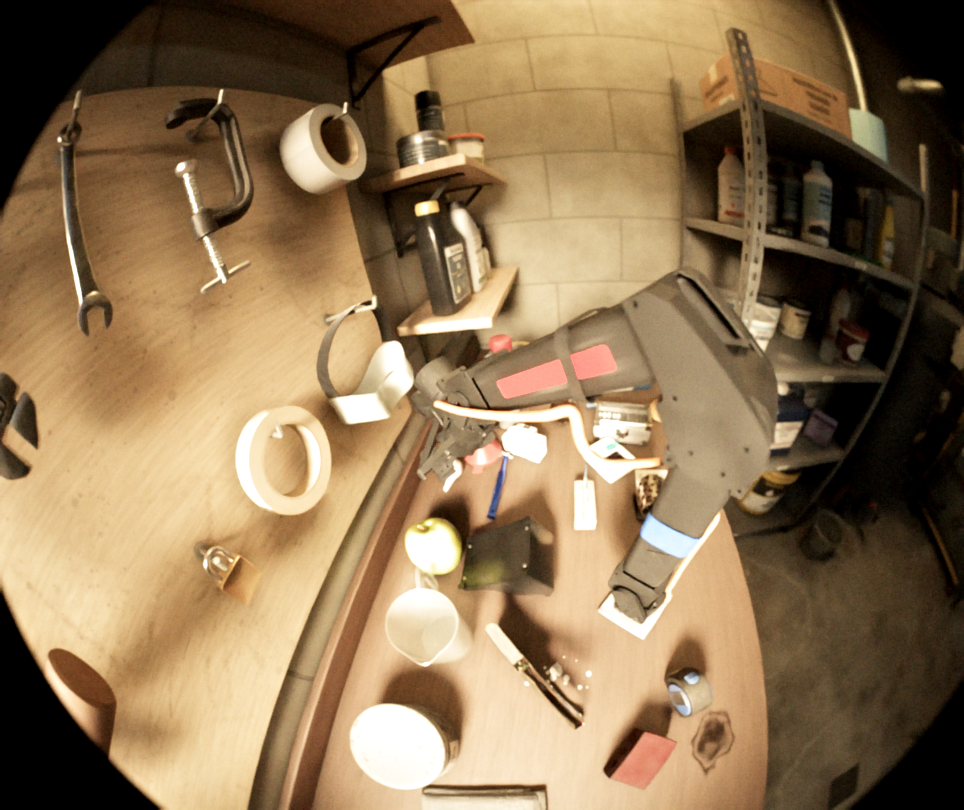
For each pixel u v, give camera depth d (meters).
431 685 0.292
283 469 0.280
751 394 0.118
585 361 0.188
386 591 0.425
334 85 0.265
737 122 0.373
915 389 0.436
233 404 0.219
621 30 0.391
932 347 0.317
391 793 0.134
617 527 0.482
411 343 0.650
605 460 0.205
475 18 0.415
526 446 0.627
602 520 0.500
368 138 0.400
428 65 0.542
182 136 0.088
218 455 0.197
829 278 0.709
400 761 0.157
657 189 0.732
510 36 0.463
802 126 0.243
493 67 0.547
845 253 0.408
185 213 0.131
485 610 0.392
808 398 0.871
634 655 0.298
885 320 0.555
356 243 0.405
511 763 0.189
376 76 0.296
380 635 0.358
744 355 0.146
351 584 0.380
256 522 0.230
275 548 0.248
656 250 0.855
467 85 0.594
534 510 0.540
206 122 0.094
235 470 0.215
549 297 1.019
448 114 0.663
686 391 0.129
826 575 0.773
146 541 0.104
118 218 0.066
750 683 0.199
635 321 0.132
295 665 0.228
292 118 0.209
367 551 0.432
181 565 0.131
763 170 0.343
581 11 0.363
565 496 0.557
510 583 0.366
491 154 0.744
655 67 0.462
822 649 0.504
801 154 0.403
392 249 0.549
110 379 0.090
